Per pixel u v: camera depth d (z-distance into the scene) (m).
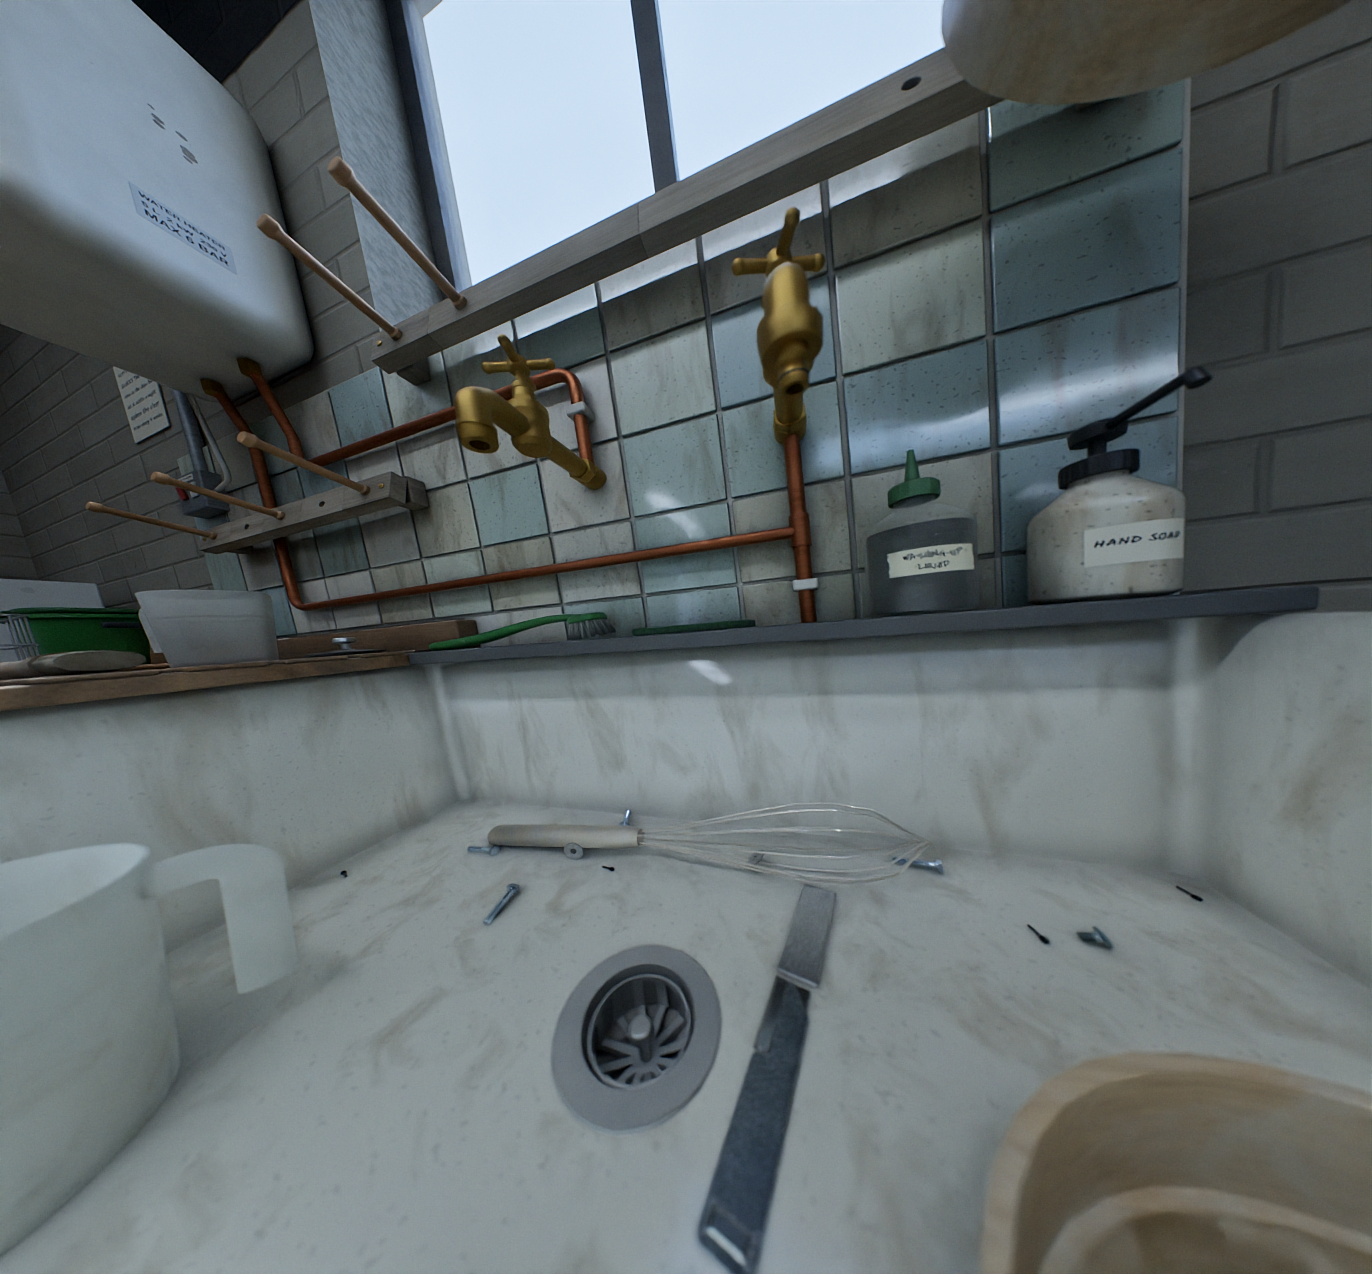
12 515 0.946
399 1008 0.202
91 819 0.232
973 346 0.295
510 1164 0.138
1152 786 0.255
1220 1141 0.107
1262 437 0.259
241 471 0.616
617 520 0.417
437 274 0.350
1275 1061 0.151
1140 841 0.262
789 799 0.339
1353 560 0.255
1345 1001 0.171
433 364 0.461
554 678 0.402
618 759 0.392
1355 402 0.244
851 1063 0.162
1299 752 0.192
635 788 0.391
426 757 0.436
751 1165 0.133
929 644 0.284
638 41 0.447
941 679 0.285
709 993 0.197
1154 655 0.244
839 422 0.332
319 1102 0.162
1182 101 0.243
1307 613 0.190
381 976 0.223
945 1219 0.118
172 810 0.261
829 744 0.320
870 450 0.328
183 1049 0.189
